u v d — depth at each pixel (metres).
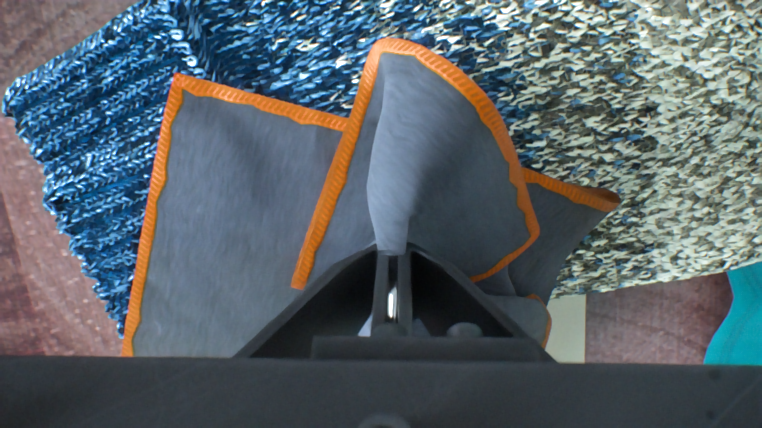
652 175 0.173
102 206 0.152
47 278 0.189
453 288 0.105
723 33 0.152
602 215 0.165
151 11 0.156
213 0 0.159
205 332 0.162
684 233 0.186
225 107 0.147
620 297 0.203
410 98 0.115
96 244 0.157
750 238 0.188
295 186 0.153
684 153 0.167
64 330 0.194
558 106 0.155
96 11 0.169
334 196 0.151
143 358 0.052
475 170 0.121
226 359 0.051
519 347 0.056
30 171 0.180
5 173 0.180
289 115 0.149
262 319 0.162
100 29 0.161
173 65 0.160
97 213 0.155
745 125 0.170
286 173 0.151
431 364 0.050
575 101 0.154
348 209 0.153
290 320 0.097
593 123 0.155
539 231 0.165
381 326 0.059
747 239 0.189
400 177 0.111
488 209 0.141
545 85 0.153
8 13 0.168
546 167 0.159
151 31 0.157
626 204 0.182
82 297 0.192
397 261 0.111
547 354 0.089
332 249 0.155
